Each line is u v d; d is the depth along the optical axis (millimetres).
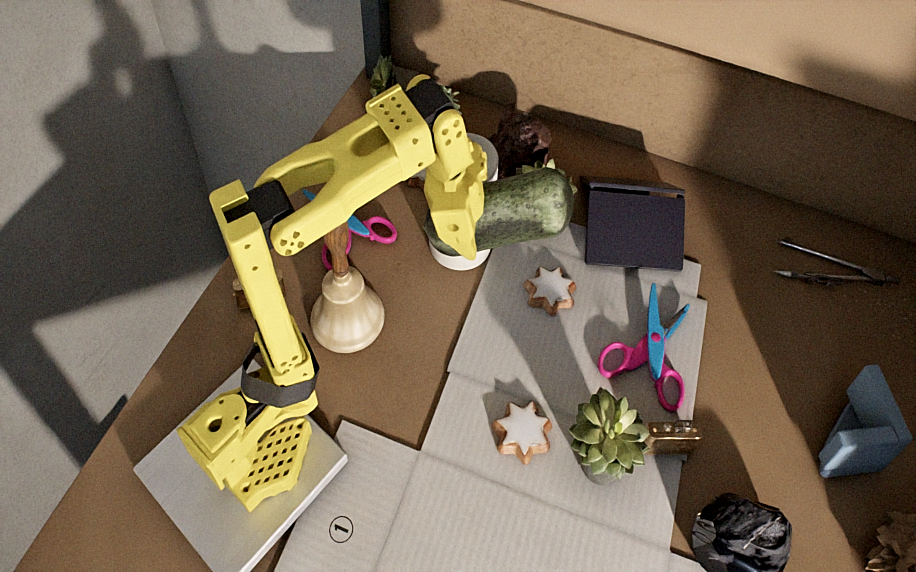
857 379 659
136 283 1289
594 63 841
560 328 729
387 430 657
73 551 578
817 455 657
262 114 1201
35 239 1025
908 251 815
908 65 444
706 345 726
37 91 954
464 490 623
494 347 712
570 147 896
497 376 692
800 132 790
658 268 770
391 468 632
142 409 659
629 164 882
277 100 1161
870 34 442
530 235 609
